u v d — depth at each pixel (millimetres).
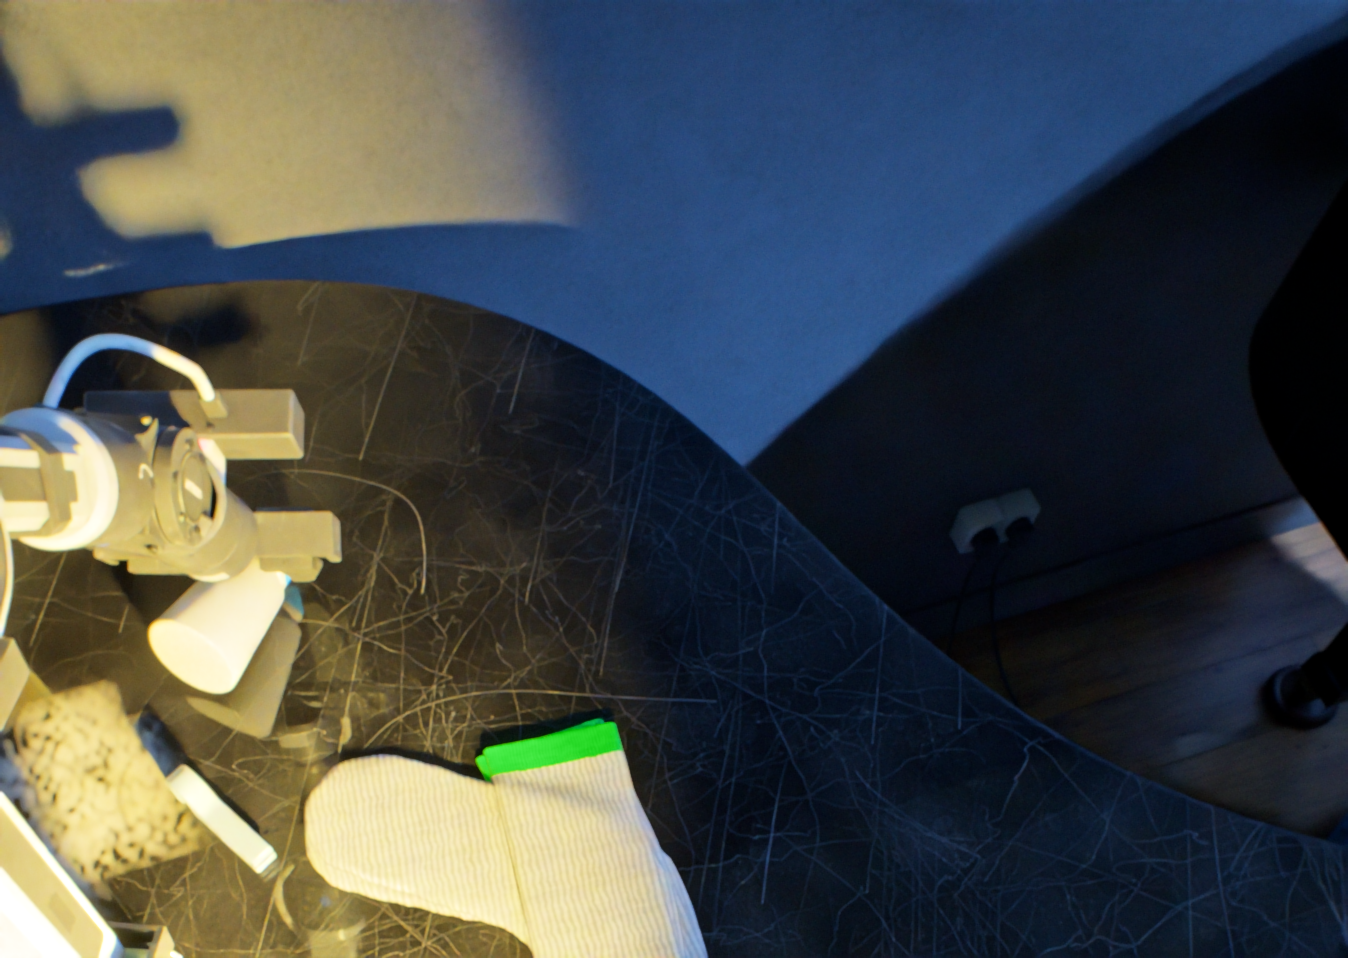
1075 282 1352
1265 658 2016
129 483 543
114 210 917
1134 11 1058
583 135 990
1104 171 1216
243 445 701
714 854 778
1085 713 1977
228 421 692
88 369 909
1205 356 1565
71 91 832
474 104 935
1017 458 1634
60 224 912
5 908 461
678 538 861
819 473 1515
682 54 955
